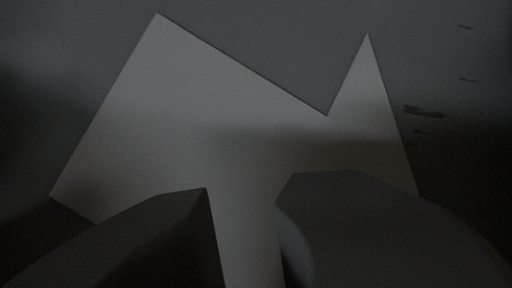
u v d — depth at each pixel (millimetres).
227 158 183
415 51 199
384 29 200
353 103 192
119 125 182
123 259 79
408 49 199
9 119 179
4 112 180
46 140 179
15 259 171
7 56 183
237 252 178
